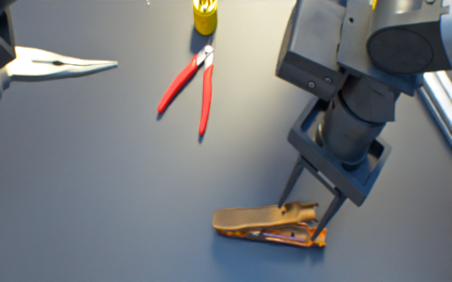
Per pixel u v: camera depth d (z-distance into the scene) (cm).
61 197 79.9
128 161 80.9
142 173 80.2
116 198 79.2
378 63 50.1
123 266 75.9
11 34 49.2
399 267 73.0
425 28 44.6
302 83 55.0
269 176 78.5
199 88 83.9
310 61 52.3
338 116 57.5
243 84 83.6
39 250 77.6
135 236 77.2
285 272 74.0
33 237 78.3
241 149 80.2
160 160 80.6
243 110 82.2
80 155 81.8
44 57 55.9
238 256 75.2
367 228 75.1
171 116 82.8
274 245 75.3
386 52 48.6
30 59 55.3
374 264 73.4
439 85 78.3
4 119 84.8
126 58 86.6
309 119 63.9
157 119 82.8
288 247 75.0
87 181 80.4
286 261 74.4
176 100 83.6
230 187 78.4
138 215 78.1
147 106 83.6
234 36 86.4
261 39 85.9
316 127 63.6
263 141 80.3
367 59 50.9
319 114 64.6
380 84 52.8
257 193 77.8
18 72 54.3
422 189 76.2
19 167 82.0
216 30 87.1
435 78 78.7
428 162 77.4
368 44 48.6
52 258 77.0
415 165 77.4
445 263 72.8
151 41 87.3
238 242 75.8
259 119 81.5
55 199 79.9
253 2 88.2
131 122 83.0
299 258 74.4
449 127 76.6
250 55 85.1
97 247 77.1
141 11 89.3
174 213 77.8
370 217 75.5
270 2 88.0
